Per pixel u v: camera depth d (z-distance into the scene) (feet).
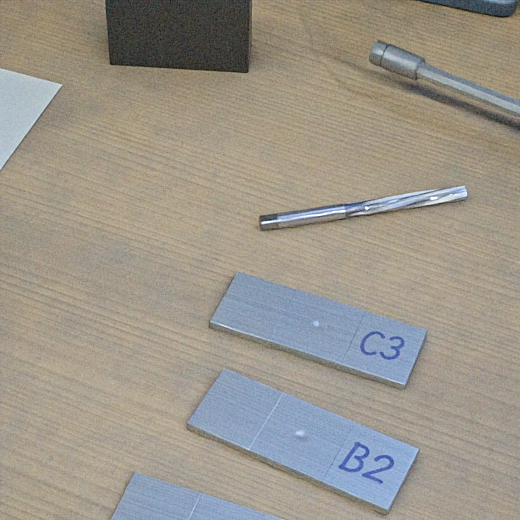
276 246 2.567
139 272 2.514
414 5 3.081
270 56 2.946
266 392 2.314
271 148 2.749
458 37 3.006
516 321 2.456
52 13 3.028
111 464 2.228
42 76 2.882
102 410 2.301
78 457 2.236
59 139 2.751
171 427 2.281
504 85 2.900
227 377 2.334
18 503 2.174
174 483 2.206
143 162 2.712
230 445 2.252
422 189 2.680
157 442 2.260
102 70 2.900
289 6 3.067
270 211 2.629
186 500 2.166
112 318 2.438
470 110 2.843
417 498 2.199
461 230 2.607
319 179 2.692
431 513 2.180
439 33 3.014
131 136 2.763
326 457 2.228
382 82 2.896
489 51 2.976
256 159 2.726
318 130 2.789
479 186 2.690
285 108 2.832
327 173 2.704
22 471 2.215
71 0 3.062
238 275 2.493
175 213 2.619
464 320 2.455
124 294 2.477
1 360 2.367
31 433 2.265
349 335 2.403
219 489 2.201
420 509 2.185
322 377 2.360
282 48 2.965
